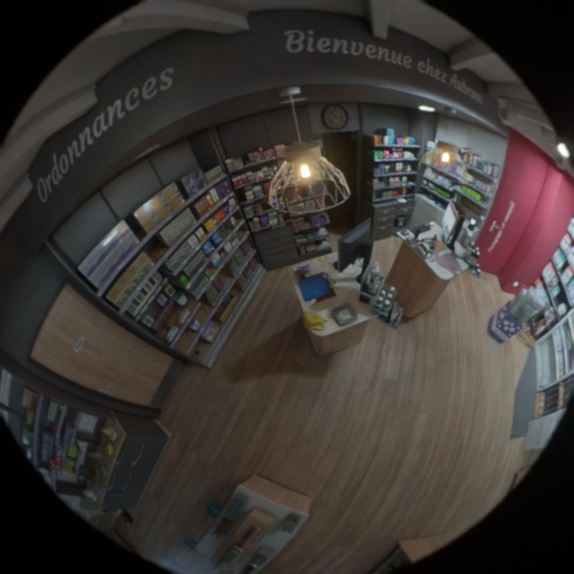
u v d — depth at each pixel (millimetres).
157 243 1688
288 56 380
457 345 1629
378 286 1177
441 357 1633
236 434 1639
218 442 1579
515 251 1360
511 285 1525
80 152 361
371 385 1730
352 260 1371
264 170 2009
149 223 1261
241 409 1848
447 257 1401
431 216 2404
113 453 758
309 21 215
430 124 1543
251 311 2777
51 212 439
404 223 3051
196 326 2008
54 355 679
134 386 1578
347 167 5708
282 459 1378
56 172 327
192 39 214
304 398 1821
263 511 697
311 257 3199
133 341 1606
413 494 651
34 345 471
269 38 293
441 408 1247
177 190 1426
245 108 957
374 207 2632
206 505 930
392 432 1301
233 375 2162
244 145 1979
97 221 1020
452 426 1034
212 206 1878
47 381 505
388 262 2800
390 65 380
